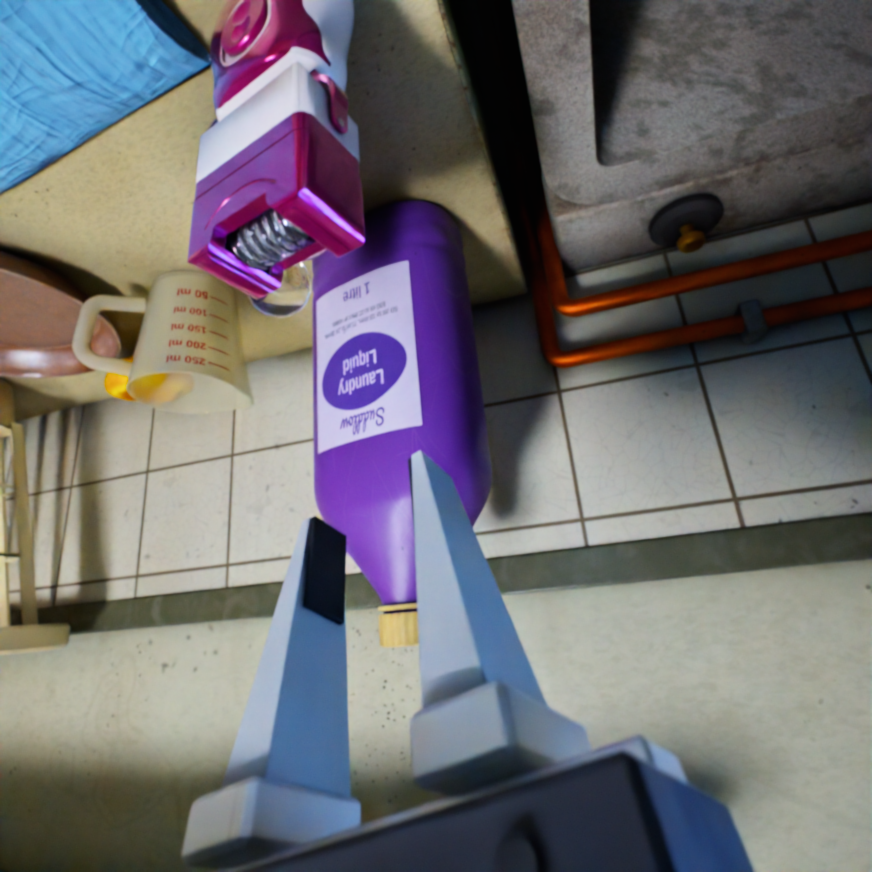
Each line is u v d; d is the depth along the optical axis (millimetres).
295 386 520
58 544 559
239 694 450
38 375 460
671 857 56
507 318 468
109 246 351
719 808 84
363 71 252
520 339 458
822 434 362
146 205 320
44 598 542
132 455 563
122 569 521
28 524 487
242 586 470
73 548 550
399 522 274
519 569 397
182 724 459
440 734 86
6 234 332
